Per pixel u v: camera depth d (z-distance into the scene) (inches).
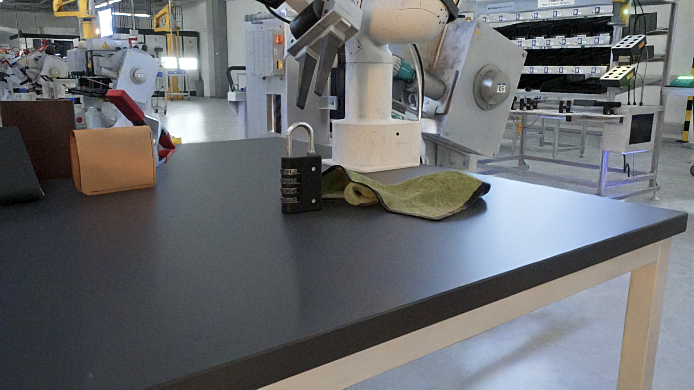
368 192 27.08
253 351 12.96
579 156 267.43
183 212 25.51
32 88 404.83
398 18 34.17
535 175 175.18
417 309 15.93
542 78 178.73
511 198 28.96
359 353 15.39
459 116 83.79
